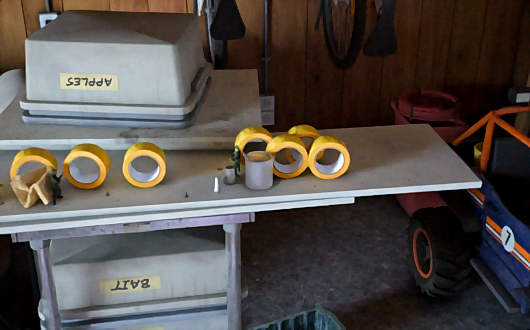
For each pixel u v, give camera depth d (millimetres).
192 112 2081
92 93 2020
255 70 2502
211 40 3388
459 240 2849
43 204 1732
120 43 1965
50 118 2043
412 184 1823
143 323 1990
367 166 1919
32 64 2006
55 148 2019
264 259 3307
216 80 2406
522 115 3705
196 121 2075
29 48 1991
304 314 2774
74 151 1764
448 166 1918
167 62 1968
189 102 2031
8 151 2011
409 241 3142
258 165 1762
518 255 2478
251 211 1766
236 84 2369
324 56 3788
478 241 2879
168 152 2004
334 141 1812
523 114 3696
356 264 3269
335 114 3951
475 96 4042
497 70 3991
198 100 2140
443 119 3525
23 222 1689
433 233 2874
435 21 3802
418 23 3791
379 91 3931
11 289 2958
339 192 1790
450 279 2858
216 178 1778
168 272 1965
